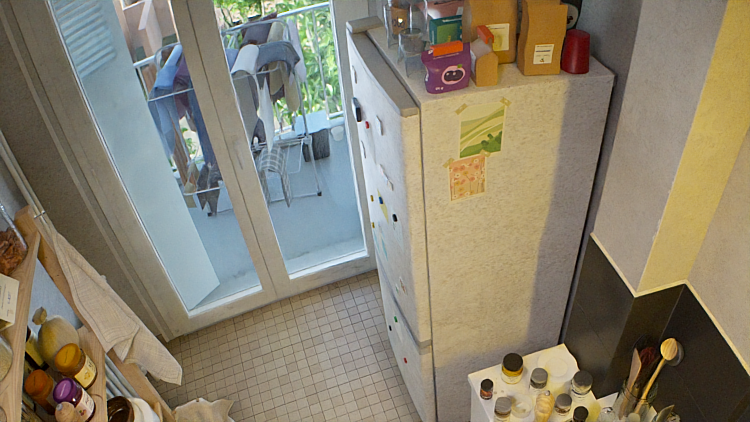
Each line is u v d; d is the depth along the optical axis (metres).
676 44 0.838
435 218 1.525
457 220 1.563
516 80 1.250
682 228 1.173
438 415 2.470
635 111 1.044
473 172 1.428
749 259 1.113
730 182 1.072
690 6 0.756
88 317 1.209
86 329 1.293
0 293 0.845
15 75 1.308
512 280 1.890
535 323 2.162
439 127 1.267
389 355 2.806
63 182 1.796
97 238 2.109
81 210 1.951
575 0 1.182
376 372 2.762
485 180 1.468
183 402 2.665
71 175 1.786
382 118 1.337
